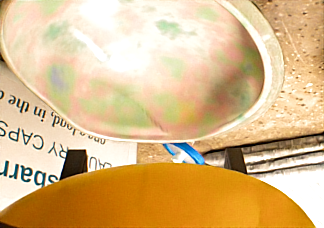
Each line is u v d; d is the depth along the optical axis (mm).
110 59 221
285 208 100
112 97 225
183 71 236
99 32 208
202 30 215
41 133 248
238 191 96
